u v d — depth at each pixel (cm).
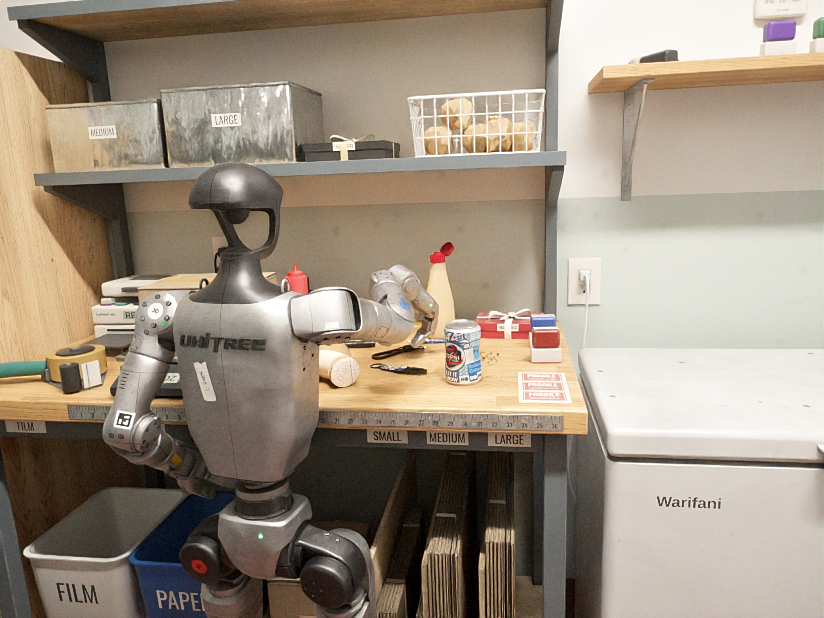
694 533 109.8
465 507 133.4
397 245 170.5
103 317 157.6
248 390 91.7
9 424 125.2
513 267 167.0
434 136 142.4
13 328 147.0
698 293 161.2
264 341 89.2
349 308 92.5
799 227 154.3
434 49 158.5
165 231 179.9
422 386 118.1
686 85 146.0
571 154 158.8
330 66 163.2
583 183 159.8
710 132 152.9
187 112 142.0
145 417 96.8
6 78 145.4
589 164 158.6
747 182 154.0
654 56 135.9
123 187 179.0
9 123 146.2
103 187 169.2
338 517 191.0
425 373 125.7
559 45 153.9
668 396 121.8
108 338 153.2
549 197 149.5
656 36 150.2
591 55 153.3
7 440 145.0
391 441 113.3
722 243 157.8
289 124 139.0
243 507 99.8
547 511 111.1
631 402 119.5
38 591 154.2
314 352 97.5
